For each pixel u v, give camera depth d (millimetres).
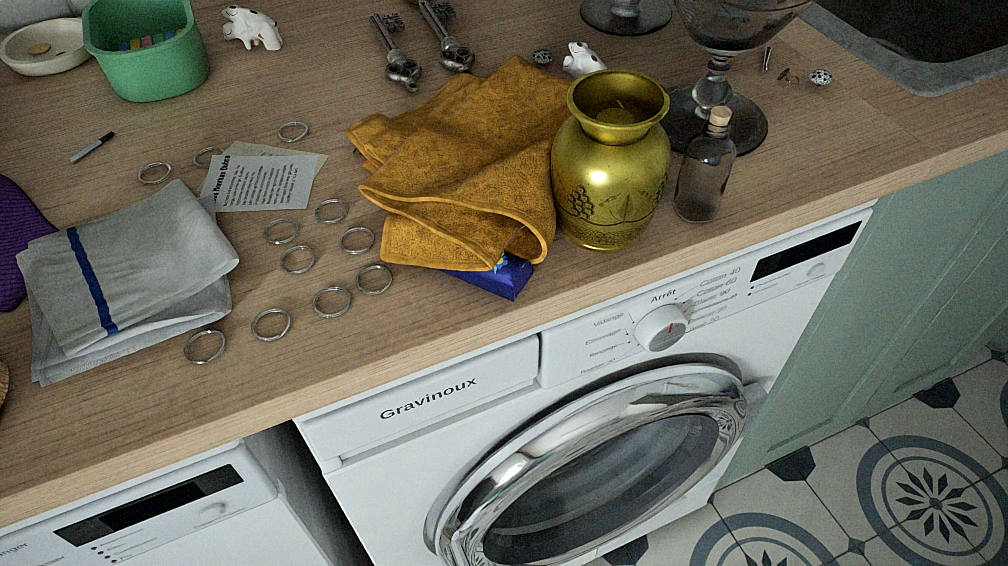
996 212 820
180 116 672
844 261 727
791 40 738
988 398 1449
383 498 682
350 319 500
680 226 555
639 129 444
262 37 735
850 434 1402
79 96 699
